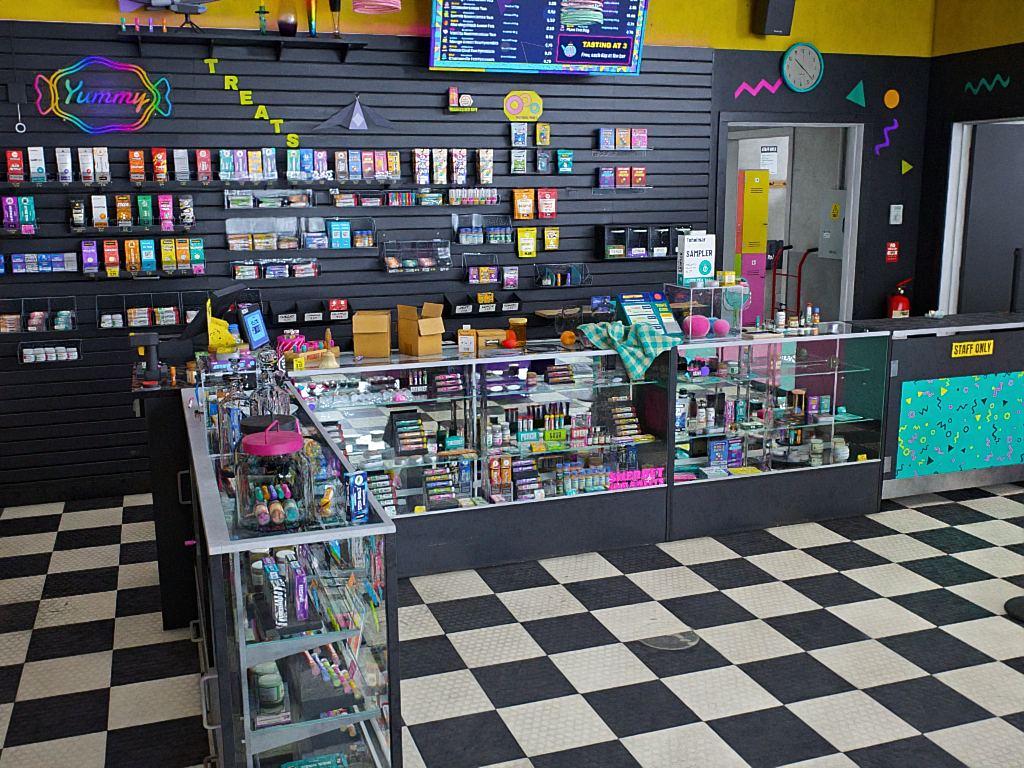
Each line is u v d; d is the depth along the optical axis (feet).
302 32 17.949
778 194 36.644
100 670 11.808
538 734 10.366
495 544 14.837
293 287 18.792
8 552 15.627
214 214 18.037
